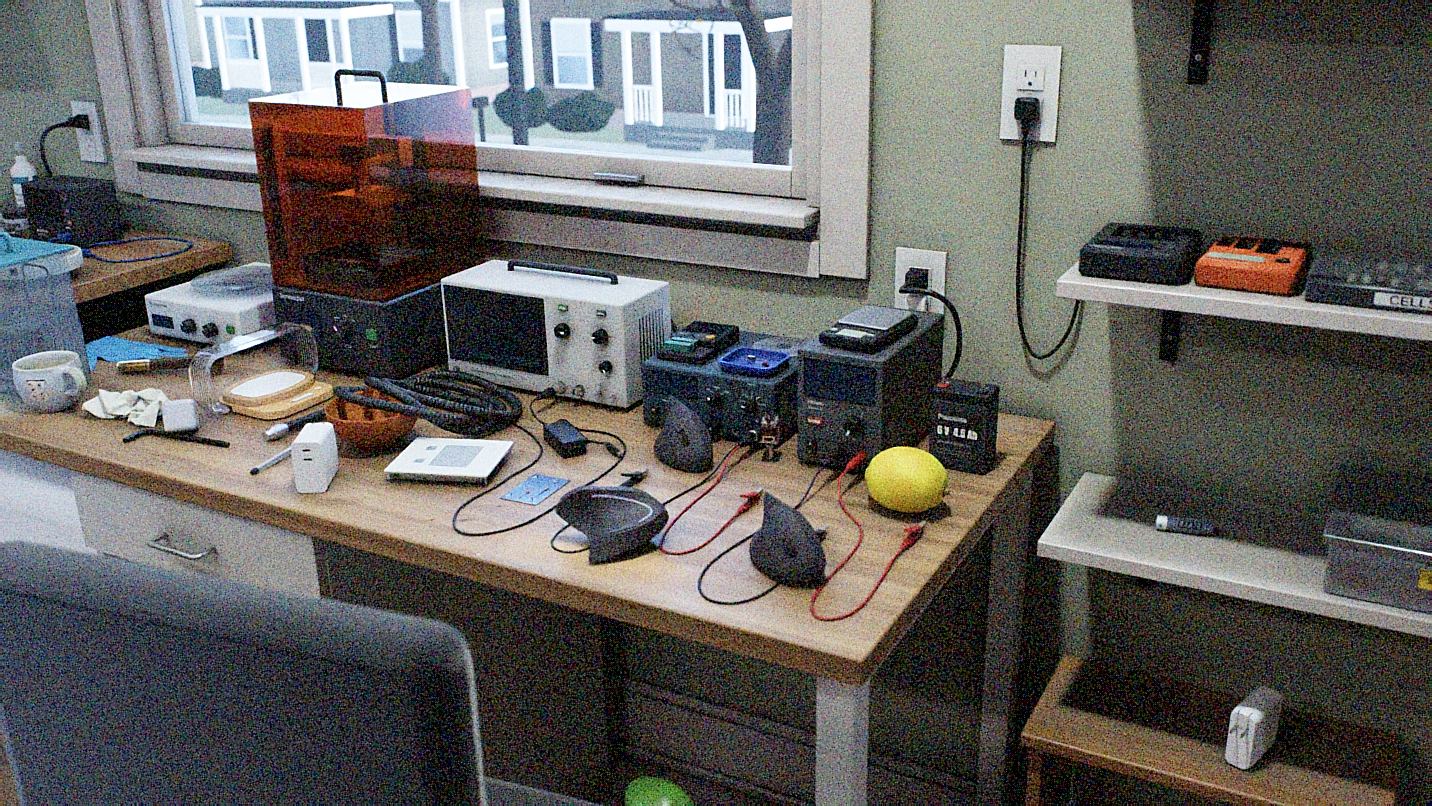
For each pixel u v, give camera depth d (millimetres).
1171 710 1649
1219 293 1362
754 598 1275
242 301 2052
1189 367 1612
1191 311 1363
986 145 1649
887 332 1534
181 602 834
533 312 1780
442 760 791
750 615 1248
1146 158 1558
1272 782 1509
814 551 1284
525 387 1833
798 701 2085
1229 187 1523
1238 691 1715
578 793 2145
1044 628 1826
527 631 1940
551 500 1504
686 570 1336
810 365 1533
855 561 1347
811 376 1537
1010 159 1639
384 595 1643
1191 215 1554
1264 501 1619
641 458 1615
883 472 1425
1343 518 1411
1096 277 1430
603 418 1747
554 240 2011
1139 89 1537
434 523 1452
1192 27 1487
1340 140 1449
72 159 2548
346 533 1462
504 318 1809
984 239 1689
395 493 1531
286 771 836
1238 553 1493
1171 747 1577
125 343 2104
